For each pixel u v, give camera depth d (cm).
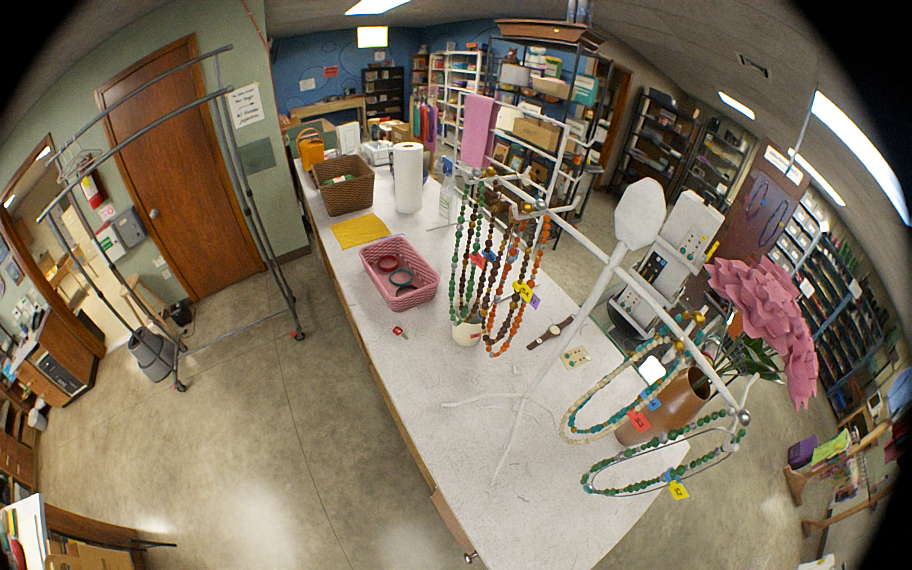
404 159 92.0
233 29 69.3
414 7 201.3
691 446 136.8
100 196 79.1
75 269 249.9
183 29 47.0
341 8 174.3
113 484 89.9
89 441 99.5
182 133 102.1
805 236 150.7
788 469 95.0
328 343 179.9
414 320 77.3
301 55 316.0
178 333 176.3
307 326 187.5
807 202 124.2
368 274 85.5
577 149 174.6
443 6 195.0
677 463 52.0
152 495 98.2
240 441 134.2
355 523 116.0
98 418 114.6
